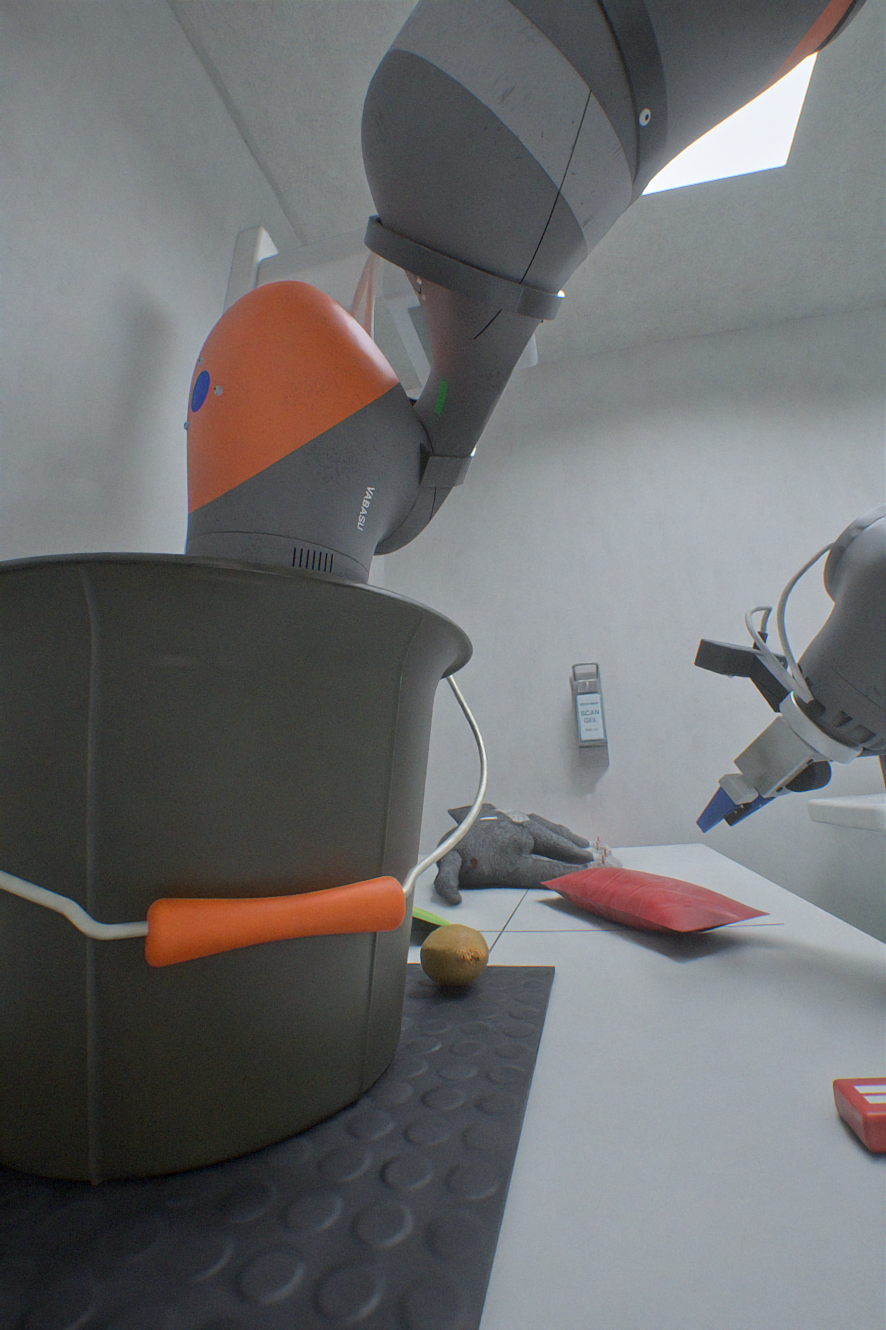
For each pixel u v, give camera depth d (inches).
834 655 15.10
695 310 73.78
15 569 7.88
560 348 80.66
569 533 74.13
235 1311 5.01
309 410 10.33
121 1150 6.88
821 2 8.76
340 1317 4.94
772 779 16.68
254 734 8.56
